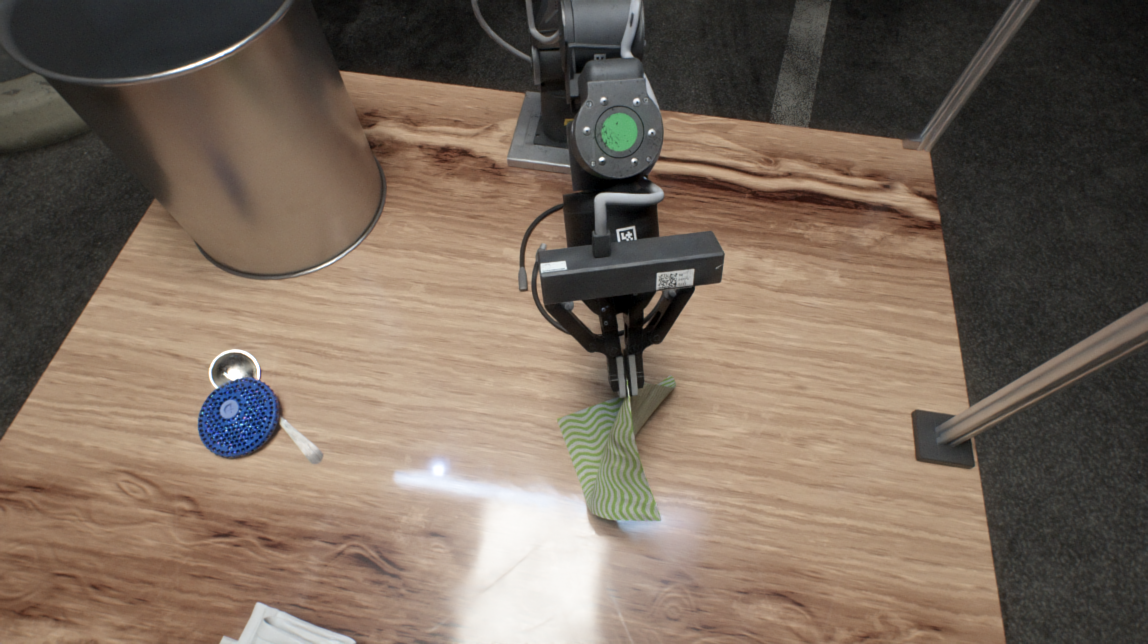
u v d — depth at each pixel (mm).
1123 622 1295
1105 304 1672
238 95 562
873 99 2049
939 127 863
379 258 799
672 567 621
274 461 670
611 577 616
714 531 639
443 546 629
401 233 819
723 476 666
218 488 655
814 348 742
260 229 700
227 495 651
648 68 2112
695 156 891
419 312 761
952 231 1787
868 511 650
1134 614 1302
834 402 709
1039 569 1344
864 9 2280
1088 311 1661
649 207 452
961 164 1913
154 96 529
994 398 586
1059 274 1718
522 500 652
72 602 600
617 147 386
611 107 380
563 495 655
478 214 836
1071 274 1718
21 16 567
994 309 1661
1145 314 434
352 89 951
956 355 740
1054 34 2221
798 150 898
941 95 2062
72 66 627
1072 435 1492
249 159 617
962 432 636
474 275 788
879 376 726
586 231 450
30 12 579
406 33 2188
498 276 788
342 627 592
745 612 602
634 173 391
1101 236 1784
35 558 620
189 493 652
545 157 864
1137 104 2050
